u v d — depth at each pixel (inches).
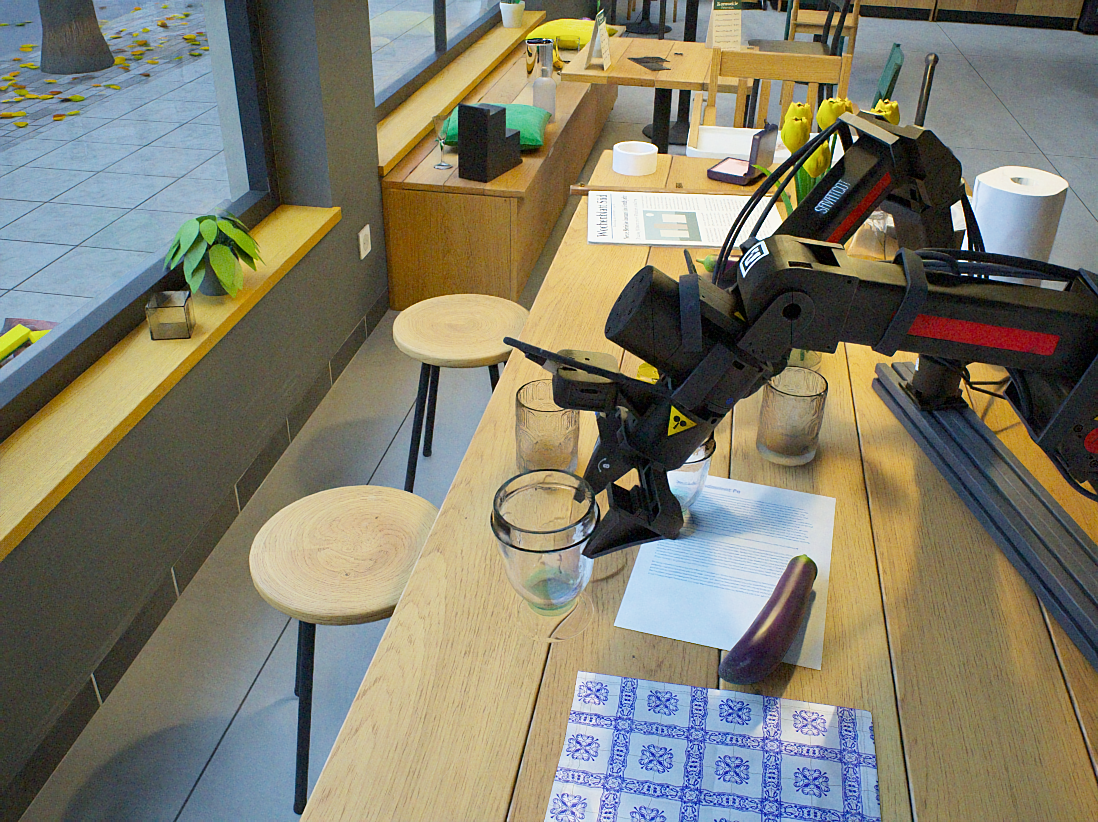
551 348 60.72
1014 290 27.81
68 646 68.75
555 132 140.87
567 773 34.28
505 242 123.55
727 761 34.76
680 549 44.65
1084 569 41.47
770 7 333.49
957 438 50.00
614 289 68.13
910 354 60.90
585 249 74.06
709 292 28.20
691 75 123.46
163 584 81.02
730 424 53.76
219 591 84.86
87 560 70.00
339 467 100.82
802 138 51.42
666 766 34.59
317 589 58.86
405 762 34.57
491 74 169.91
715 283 44.38
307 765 65.05
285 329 99.47
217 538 89.83
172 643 79.53
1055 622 40.96
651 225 77.47
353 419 108.57
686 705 36.96
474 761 34.67
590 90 173.37
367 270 121.44
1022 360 27.60
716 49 111.39
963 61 268.90
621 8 325.71
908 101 230.07
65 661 68.57
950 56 273.95
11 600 62.19
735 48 136.04
